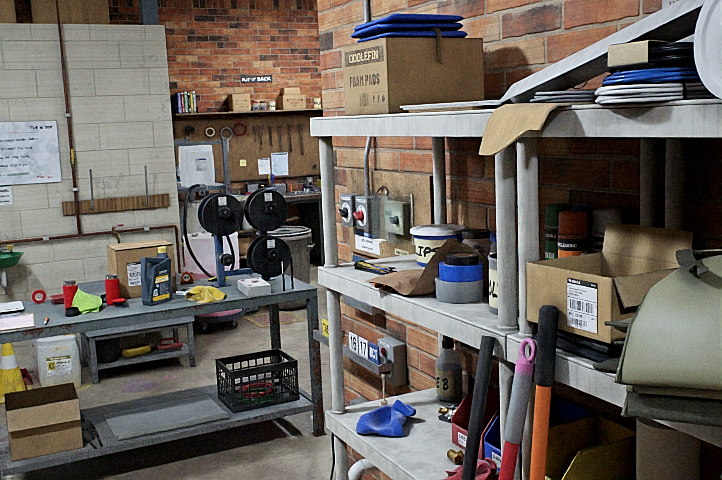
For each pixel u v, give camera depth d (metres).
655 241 1.487
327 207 2.333
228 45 9.777
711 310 0.963
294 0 10.079
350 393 3.389
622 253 1.551
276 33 10.024
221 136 9.821
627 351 1.049
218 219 4.561
